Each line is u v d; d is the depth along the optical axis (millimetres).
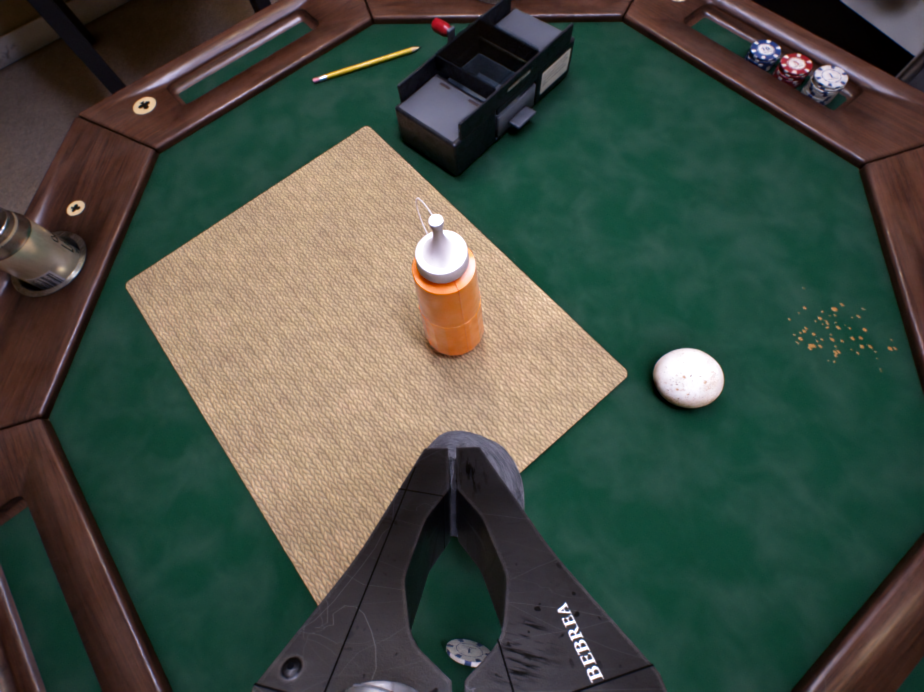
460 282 330
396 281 497
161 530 421
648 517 395
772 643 356
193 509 426
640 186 523
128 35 1895
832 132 519
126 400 471
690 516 393
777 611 363
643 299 471
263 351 478
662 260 486
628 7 627
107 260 530
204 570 405
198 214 555
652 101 569
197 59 646
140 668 372
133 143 594
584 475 412
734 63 569
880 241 475
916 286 444
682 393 402
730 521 389
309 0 677
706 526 389
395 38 647
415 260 340
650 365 445
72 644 396
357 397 452
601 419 429
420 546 122
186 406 464
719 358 442
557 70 561
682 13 609
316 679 89
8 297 518
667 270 481
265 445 440
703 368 397
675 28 599
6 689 374
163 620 393
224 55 655
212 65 653
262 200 552
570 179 534
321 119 599
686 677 352
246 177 571
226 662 378
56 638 399
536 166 545
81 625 387
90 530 418
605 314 468
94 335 503
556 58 542
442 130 504
